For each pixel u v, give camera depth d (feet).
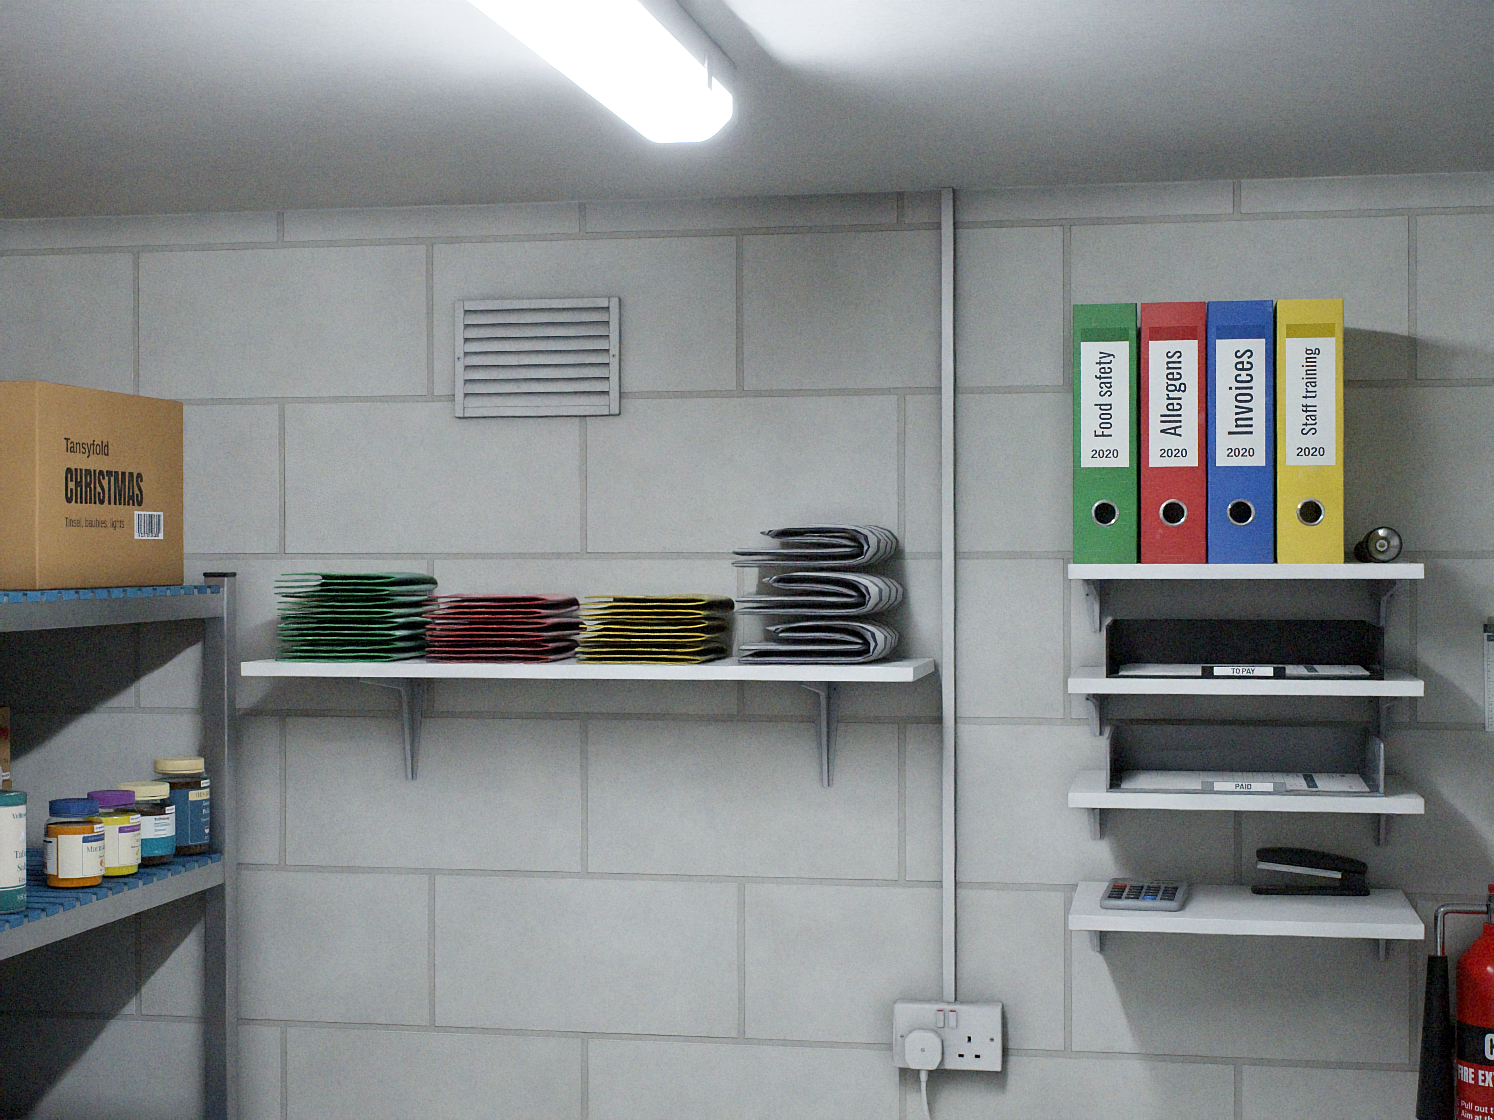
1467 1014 9.413
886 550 9.780
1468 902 9.754
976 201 10.138
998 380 10.123
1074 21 6.945
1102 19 6.920
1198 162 9.484
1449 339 9.759
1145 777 9.535
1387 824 9.809
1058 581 10.077
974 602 10.147
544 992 10.530
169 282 10.865
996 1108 10.139
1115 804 9.094
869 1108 10.246
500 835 10.567
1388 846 9.816
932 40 7.200
